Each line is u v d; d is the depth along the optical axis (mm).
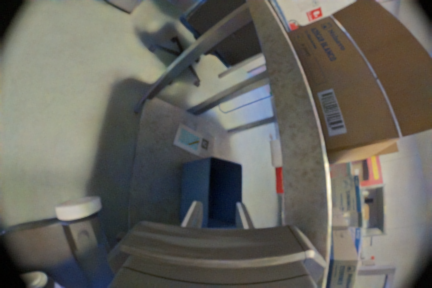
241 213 105
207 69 1417
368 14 107
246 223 89
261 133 2199
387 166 1379
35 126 325
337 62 156
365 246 1265
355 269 66
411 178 1032
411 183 1015
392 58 92
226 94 712
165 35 1028
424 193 803
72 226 285
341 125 144
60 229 265
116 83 682
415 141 1064
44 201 311
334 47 160
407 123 81
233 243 56
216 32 320
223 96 723
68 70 455
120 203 598
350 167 1599
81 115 515
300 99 118
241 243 56
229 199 745
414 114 74
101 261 325
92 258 305
